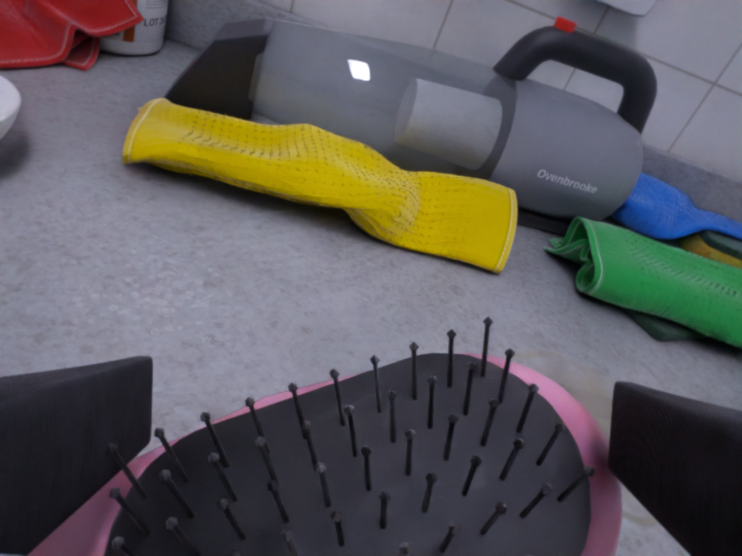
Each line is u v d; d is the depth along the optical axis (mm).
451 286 359
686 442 84
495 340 328
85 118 373
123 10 448
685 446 84
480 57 582
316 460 104
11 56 396
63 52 416
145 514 102
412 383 113
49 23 411
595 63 418
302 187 339
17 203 282
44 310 234
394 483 104
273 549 97
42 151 326
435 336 311
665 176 629
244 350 254
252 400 98
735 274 447
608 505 106
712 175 627
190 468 108
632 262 395
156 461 111
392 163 408
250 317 273
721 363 400
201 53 394
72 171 320
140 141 324
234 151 332
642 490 97
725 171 652
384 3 553
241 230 330
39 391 76
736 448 72
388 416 113
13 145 321
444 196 392
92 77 427
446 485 103
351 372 266
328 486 104
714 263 447
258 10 535
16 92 297
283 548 97
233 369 243
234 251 311
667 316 393
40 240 267
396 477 104
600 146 427
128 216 304
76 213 292
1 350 212
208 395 228
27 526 73
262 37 379
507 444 108
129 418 103
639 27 562
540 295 390
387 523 99
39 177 305
